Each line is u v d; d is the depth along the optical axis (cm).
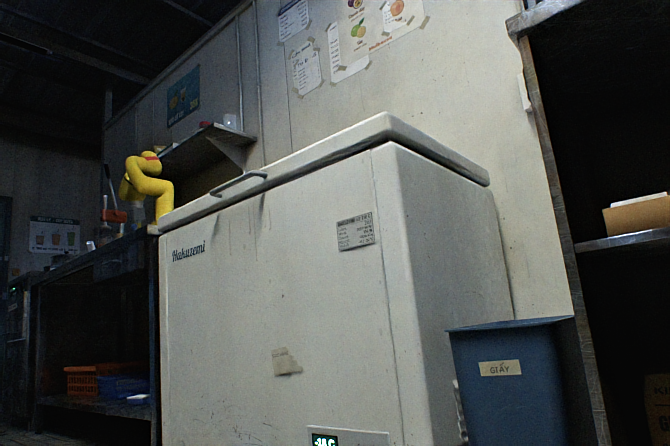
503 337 72.0
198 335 127.5
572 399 70.5
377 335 86.4
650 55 82.7
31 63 361.5
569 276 65.8
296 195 105.4
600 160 107.7
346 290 92.6
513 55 138.7
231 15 246.6
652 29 74.5
